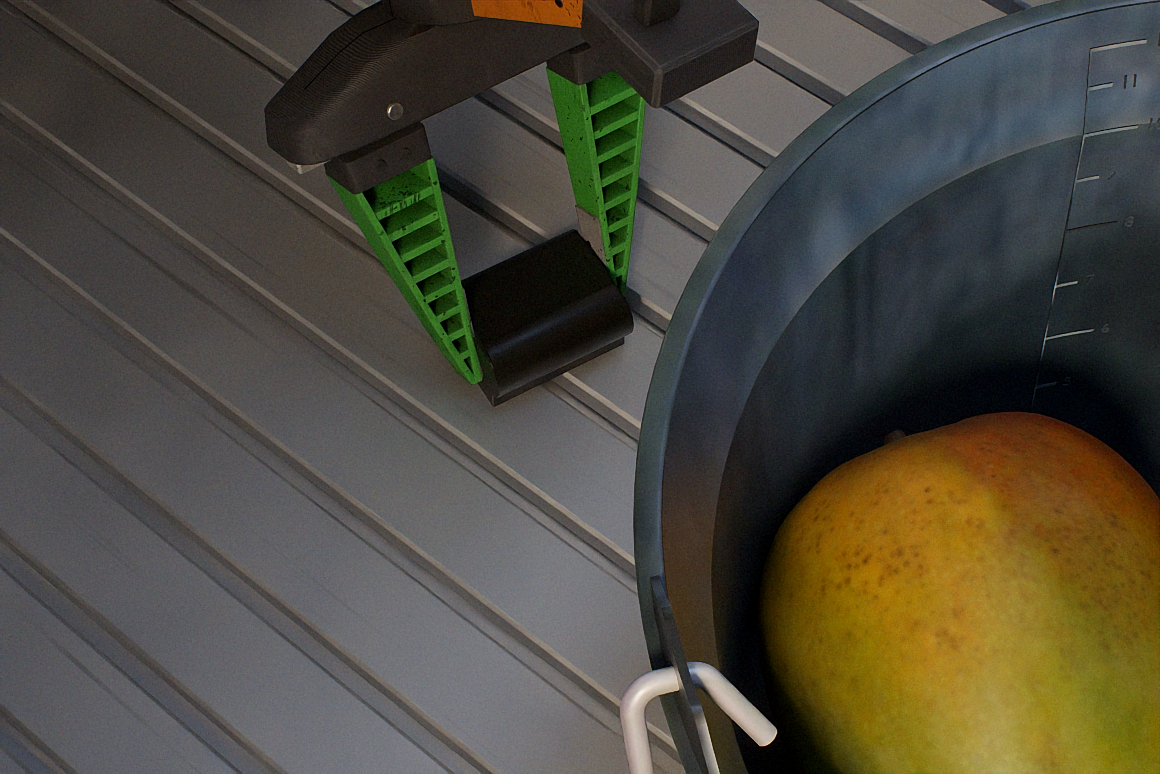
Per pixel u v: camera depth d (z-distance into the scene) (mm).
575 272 693
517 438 694
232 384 708
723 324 446
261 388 707
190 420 699
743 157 766
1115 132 510
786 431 502
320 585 662
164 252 742
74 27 807
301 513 678
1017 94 493
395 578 663
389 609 657
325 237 745
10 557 683
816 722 459
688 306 436
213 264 746
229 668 645
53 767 639
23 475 687
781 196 456
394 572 664
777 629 476
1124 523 459
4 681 643
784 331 475
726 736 405
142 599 660
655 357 712
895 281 513
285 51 798
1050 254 540
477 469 701
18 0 822
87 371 712
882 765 443
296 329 733
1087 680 432
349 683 655
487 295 688
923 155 489
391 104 603
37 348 718
